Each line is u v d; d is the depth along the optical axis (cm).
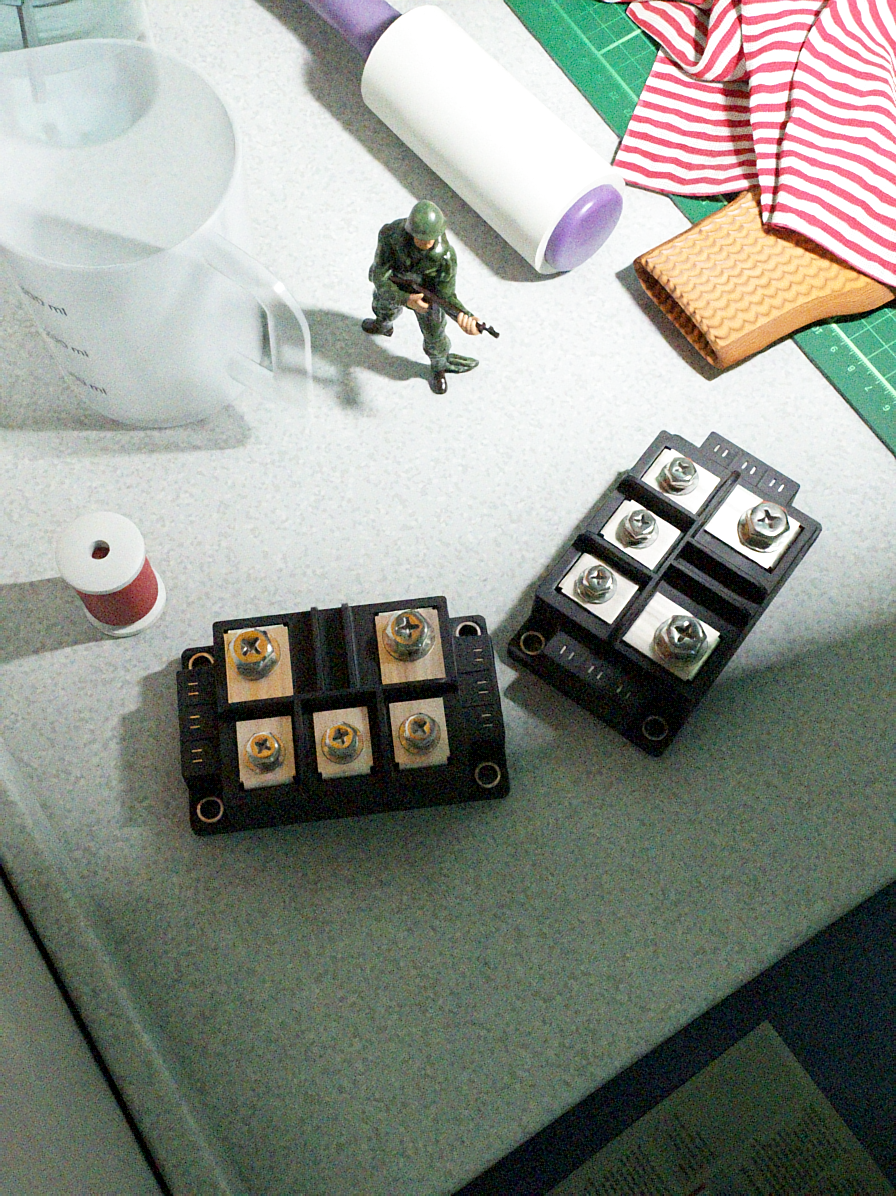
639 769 48.7
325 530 52.0
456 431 53.6
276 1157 44.1
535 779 48.5
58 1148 31.5
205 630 50.5
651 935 46.6
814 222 52.9
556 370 54.6
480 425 53.7
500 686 49.8
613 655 47.8
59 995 42.0
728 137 57.7
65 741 49.0
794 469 53.0
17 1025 34.3
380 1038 45.4
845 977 124.4
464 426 53.7
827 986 124.1
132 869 47.4
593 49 59.9
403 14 55.9
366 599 51.0
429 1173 44.0
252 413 53.8
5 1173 26.5
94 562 46.8
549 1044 45.3
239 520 52.2
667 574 48.3
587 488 52.7
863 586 51.2
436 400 54.1
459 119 54.0
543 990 45.9
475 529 52.0
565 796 48.3
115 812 48.1
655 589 48.0
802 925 46.8
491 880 47.2
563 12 60.6
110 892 47.1
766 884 47.2
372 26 56.6
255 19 60.8
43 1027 37.2
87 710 49.4
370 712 46.4
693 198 57.1
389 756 45.1
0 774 44.5
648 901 47.0
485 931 46.6
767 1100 120.5
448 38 54.9
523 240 53.8
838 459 53.1
